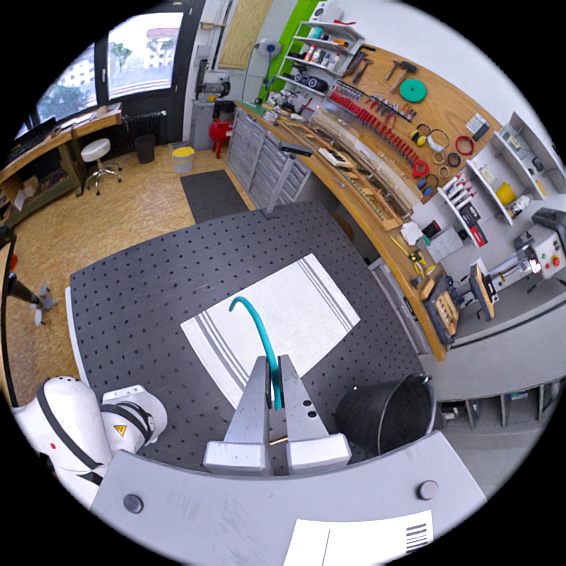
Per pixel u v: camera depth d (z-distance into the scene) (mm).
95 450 84
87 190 1270
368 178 1198
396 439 406
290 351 597
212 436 396
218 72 1353
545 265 244
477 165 569
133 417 228
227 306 592
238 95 1857
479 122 460
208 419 419
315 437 53
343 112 1302
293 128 1267
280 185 678
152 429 273
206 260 637
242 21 696
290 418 64
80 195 1201
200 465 335
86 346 350
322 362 618
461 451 810
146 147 1516
